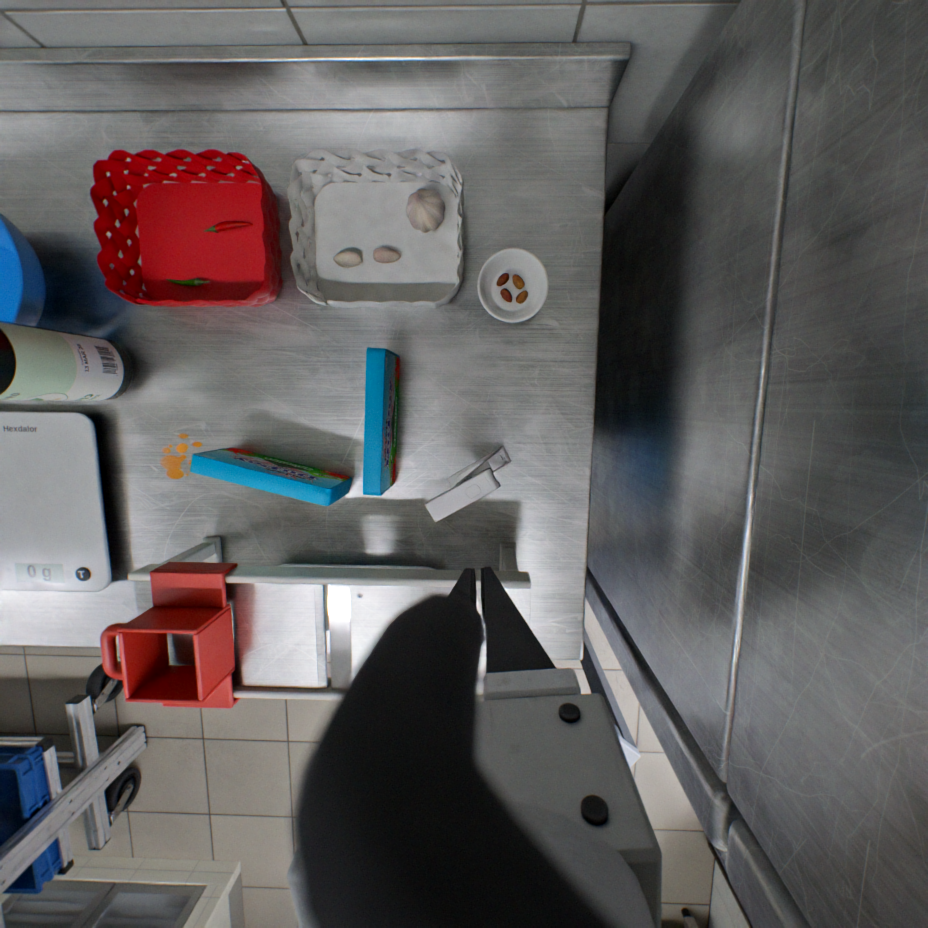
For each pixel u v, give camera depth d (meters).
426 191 0.457
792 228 0.258
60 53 0.413
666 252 0.440
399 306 0.466
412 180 0.480
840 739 0.218
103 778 1.368
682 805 1.535
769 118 0.280
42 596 0.566
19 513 0.532
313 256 0.489
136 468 0.539
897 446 0.190
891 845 0.190
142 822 1.603
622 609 0.563
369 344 0.511
